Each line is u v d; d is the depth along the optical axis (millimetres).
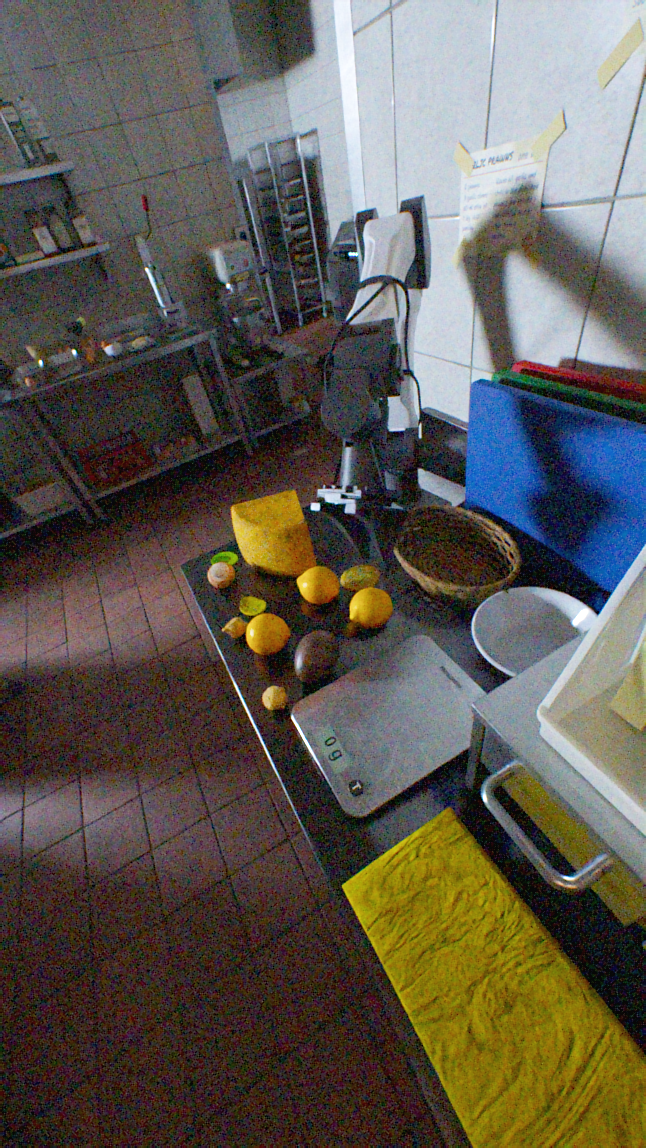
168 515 2884
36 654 2176
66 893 1360
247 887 1267
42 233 2353
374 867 432
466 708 517
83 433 3159
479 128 576
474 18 532
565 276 559
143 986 1161
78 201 2513
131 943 1232
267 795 1445
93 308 2791
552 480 555
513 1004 351
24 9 2128
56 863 1431
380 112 699
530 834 430
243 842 1357
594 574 566
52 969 1233
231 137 4818
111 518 3016
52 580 2618
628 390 497
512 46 510
